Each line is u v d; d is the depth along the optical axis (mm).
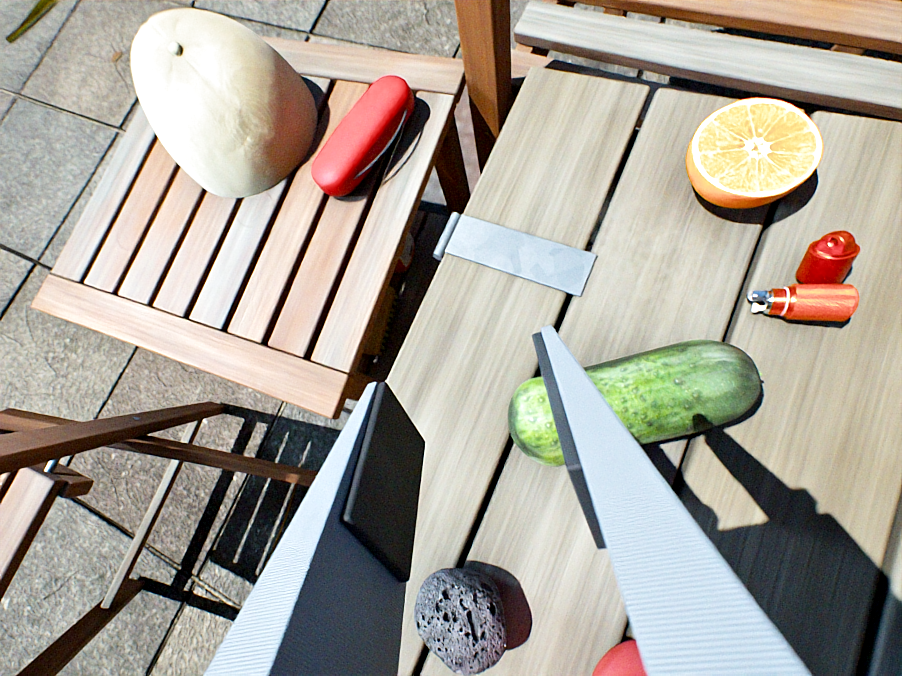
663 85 450
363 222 460
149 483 916
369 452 66
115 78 1258
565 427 53
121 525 905
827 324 247
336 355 415
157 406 960
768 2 449
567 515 249
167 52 411
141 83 418
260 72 427
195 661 805
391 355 746
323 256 447
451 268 303
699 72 449
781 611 219
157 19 409
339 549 54
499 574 249
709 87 878
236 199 491
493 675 237
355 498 58
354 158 425
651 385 210
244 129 431
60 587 897
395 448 76
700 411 206
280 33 1170
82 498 939
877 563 217
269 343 434
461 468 268
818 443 233
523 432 222
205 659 802
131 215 516
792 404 240
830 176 266
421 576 257
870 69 410
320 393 409
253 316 446
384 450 72
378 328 713
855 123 271
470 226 306
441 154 568
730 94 865
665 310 266
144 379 985
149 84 415
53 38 1358
